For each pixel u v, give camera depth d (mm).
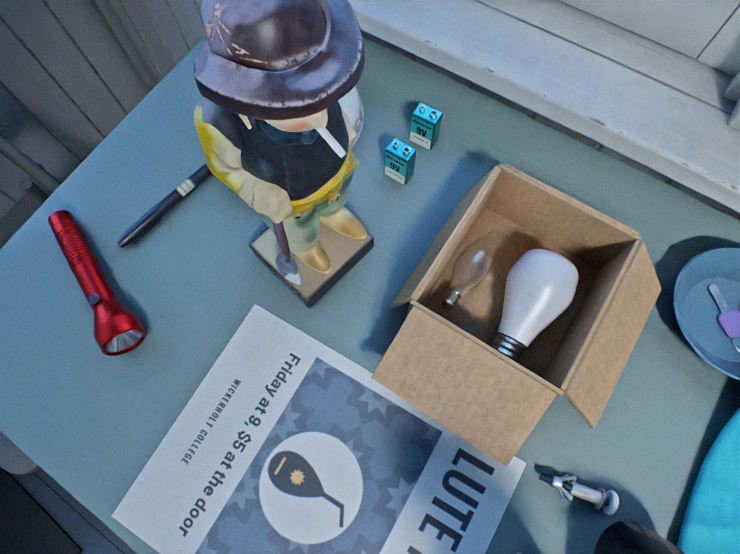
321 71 207
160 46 988
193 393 425
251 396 421
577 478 388
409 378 370
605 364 368
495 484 389
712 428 396
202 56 223
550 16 461
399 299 406
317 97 203
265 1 192
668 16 416
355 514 385
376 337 435
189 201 492
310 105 204
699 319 422
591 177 483
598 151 493
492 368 350
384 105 523
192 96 539
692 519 361
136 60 1093
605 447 395
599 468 390
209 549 381
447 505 385
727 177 393
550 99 429
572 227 415
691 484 382
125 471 404
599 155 491
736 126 404
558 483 374
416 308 364
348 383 422
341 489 392
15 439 417
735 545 361
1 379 436
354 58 213
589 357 350
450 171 491
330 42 209
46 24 898
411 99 525
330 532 382
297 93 201
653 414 402
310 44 204
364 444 404
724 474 372
